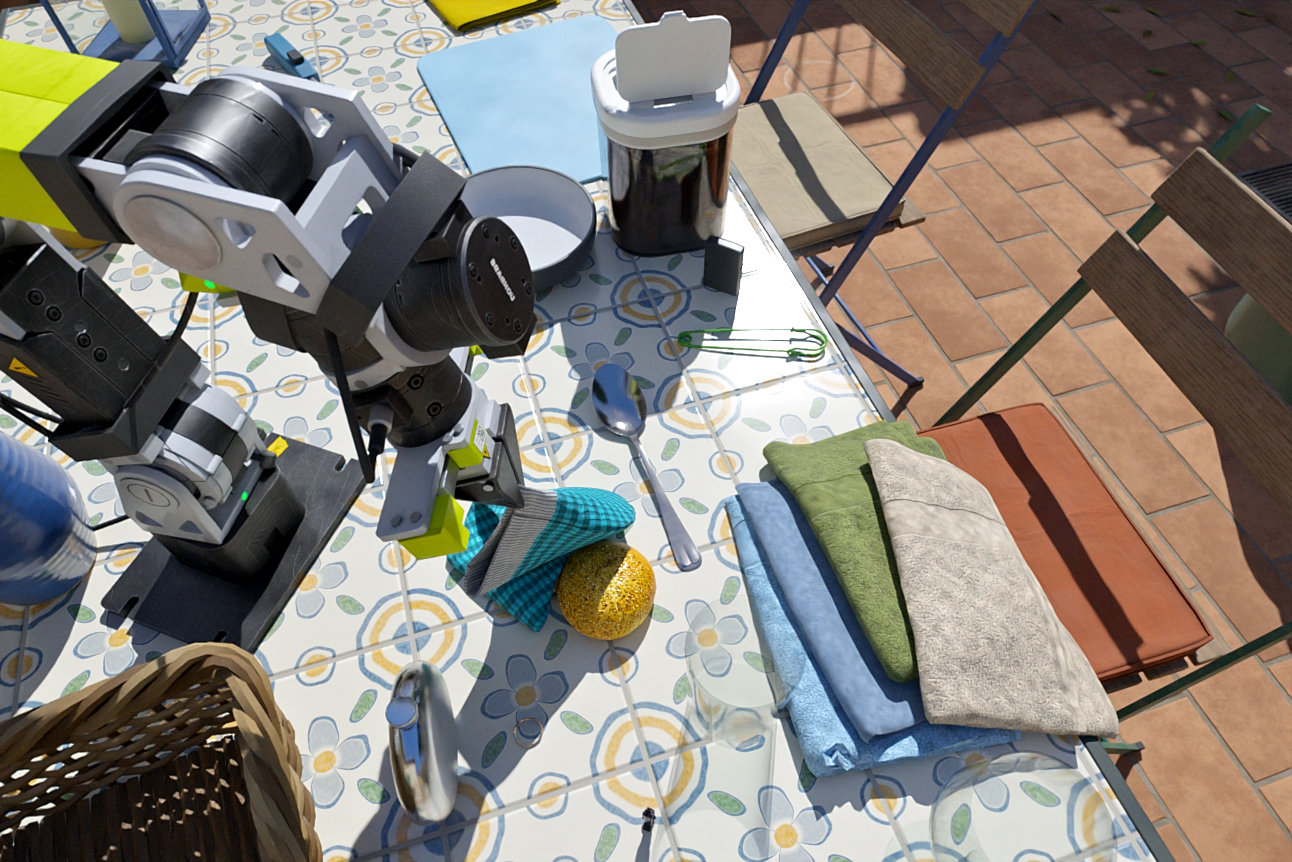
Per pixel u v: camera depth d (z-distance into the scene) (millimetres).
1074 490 951
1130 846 516
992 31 2478
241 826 526
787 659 571
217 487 537
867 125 2211
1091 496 947
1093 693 571
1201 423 1616
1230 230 775
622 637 603
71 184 317
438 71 1047
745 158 1341
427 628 610
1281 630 729
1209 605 1391
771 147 1351
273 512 619
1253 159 2094
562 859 518
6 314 424
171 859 517
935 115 2232
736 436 708
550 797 540
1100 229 1949
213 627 604
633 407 722
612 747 558
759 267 830
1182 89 2281
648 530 655
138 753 532
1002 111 2237
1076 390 1670
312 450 696
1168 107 2233
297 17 1142
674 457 696
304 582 634
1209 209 792
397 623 613
